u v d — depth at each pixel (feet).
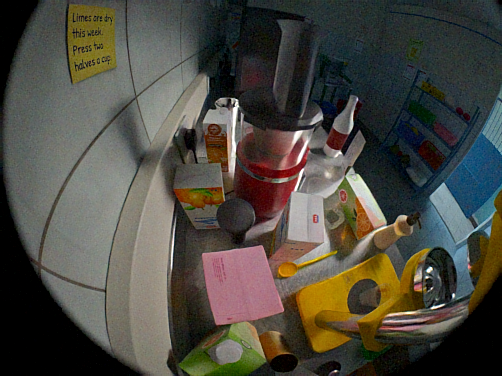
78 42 0.166
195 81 1.661
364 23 6.470
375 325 0.204
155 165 0.654
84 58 0.214
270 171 0.923
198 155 1.849
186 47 1.288
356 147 1.619
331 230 1.286
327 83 7.005
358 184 1.411
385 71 7.534
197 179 0.853
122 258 0.282
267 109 0.815
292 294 0.797
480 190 2.859
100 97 0.339
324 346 0.365
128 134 0.549
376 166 6.432
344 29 6.706
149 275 0.346
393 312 0.224
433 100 4.676
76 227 0.171
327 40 7.055
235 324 0.407
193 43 1.502
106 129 0.390
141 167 0.622
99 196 0.317
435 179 4.551
